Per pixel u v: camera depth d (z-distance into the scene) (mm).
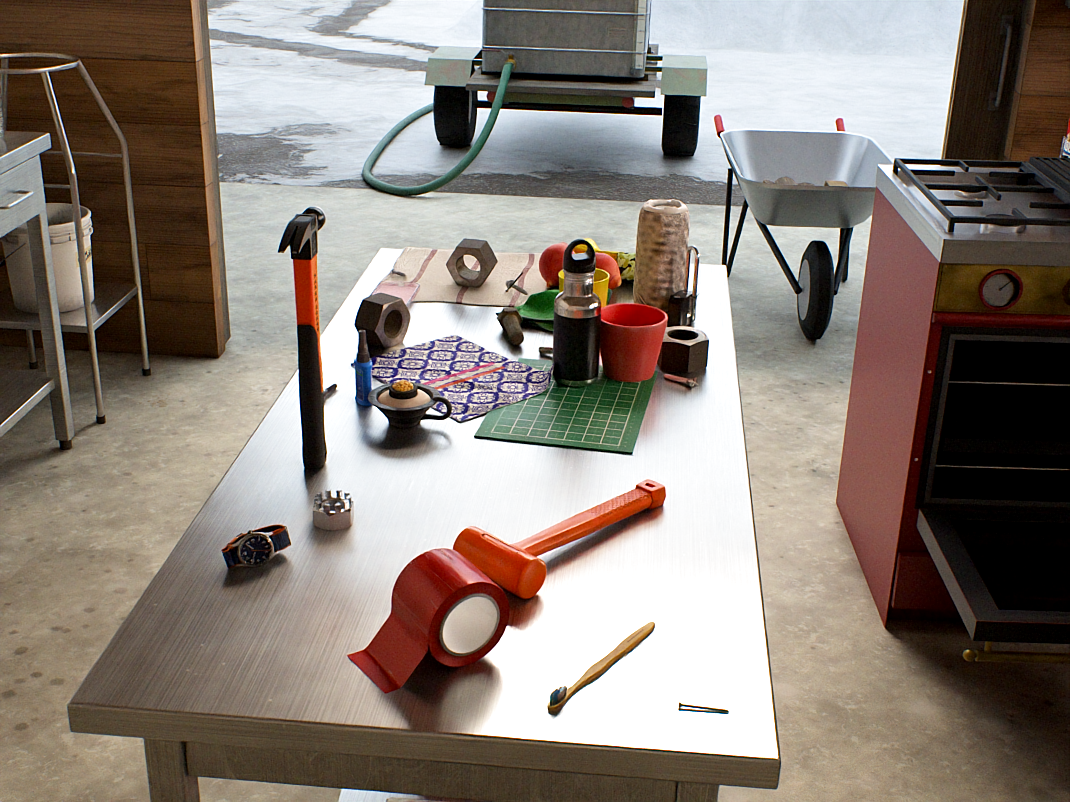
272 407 1936
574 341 1983
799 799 2476
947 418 3028
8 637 2901
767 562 3264
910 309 2870
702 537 1613
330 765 1361
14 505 3446
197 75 4033
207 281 4292
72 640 2896
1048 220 2669
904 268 2929
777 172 5168
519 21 6527
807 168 5169
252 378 4246
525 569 1456
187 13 3959
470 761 1268
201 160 4134
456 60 6903
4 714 2656
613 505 1627
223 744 1290
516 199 6285
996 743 2640
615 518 1620
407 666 1332
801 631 2989
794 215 4657
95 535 3314
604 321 2010
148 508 3447
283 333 4616
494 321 2284
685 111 6884
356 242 5605
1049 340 2724
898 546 2925
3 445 3766
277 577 1509
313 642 1393
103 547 3261
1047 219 2670
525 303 2316
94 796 2442
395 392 1865
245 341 4539
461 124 7032
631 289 2453
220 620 1426
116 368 4298
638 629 1418
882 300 3117
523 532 1615
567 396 1989
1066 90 3802
